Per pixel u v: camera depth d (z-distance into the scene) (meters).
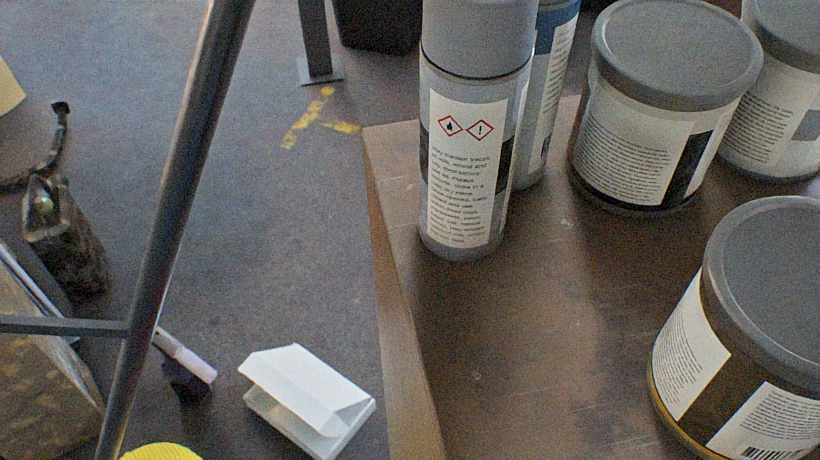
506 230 0.512
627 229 0.512
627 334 0.455
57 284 2.115
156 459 1.510
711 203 0.528
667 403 0.401
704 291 0.347
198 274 2.136
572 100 0.605
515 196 0.533
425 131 0.414
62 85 2.730
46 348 1.519
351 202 2.321
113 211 2.303
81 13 3.053
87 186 2.377
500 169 0.424
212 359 1.948
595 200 0.523
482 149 0.402
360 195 2.341
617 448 0.406
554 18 0.412
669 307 0.468
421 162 0.443
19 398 1.527
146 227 2.258
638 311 0.466
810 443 0.359
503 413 0.420
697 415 0.377
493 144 0.401
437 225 0.470
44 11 3.068
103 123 2.584
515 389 0.430
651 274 0.486
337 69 2.761
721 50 0.446
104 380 1.907
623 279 0.483
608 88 0.453
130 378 0.850
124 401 0.892
